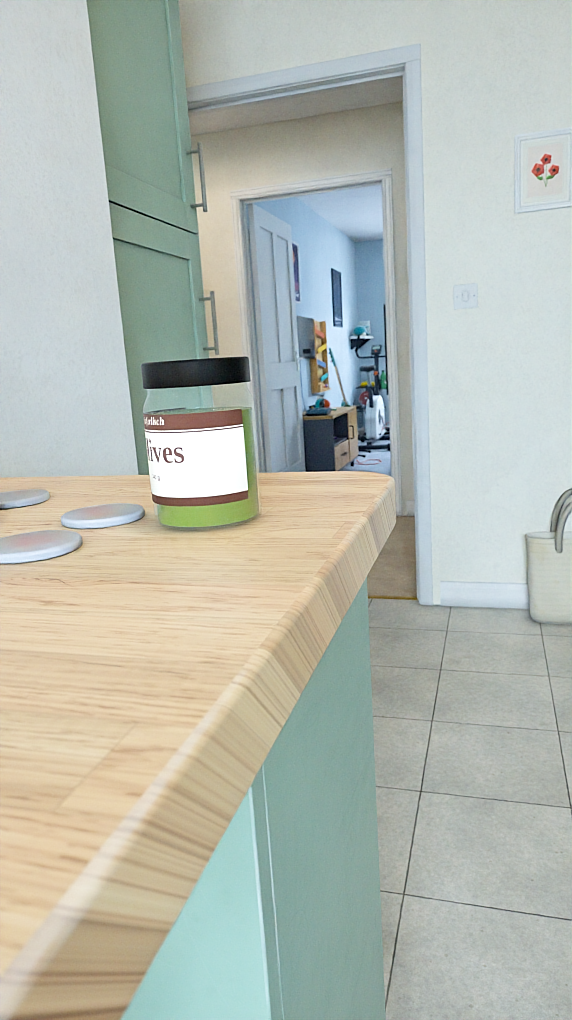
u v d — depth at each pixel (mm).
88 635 274
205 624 278
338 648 503
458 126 2450
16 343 1017
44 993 126
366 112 3990
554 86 2345
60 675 240
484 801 1589
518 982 1132
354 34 2478
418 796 1622
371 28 2459
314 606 315
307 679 303
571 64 2318
